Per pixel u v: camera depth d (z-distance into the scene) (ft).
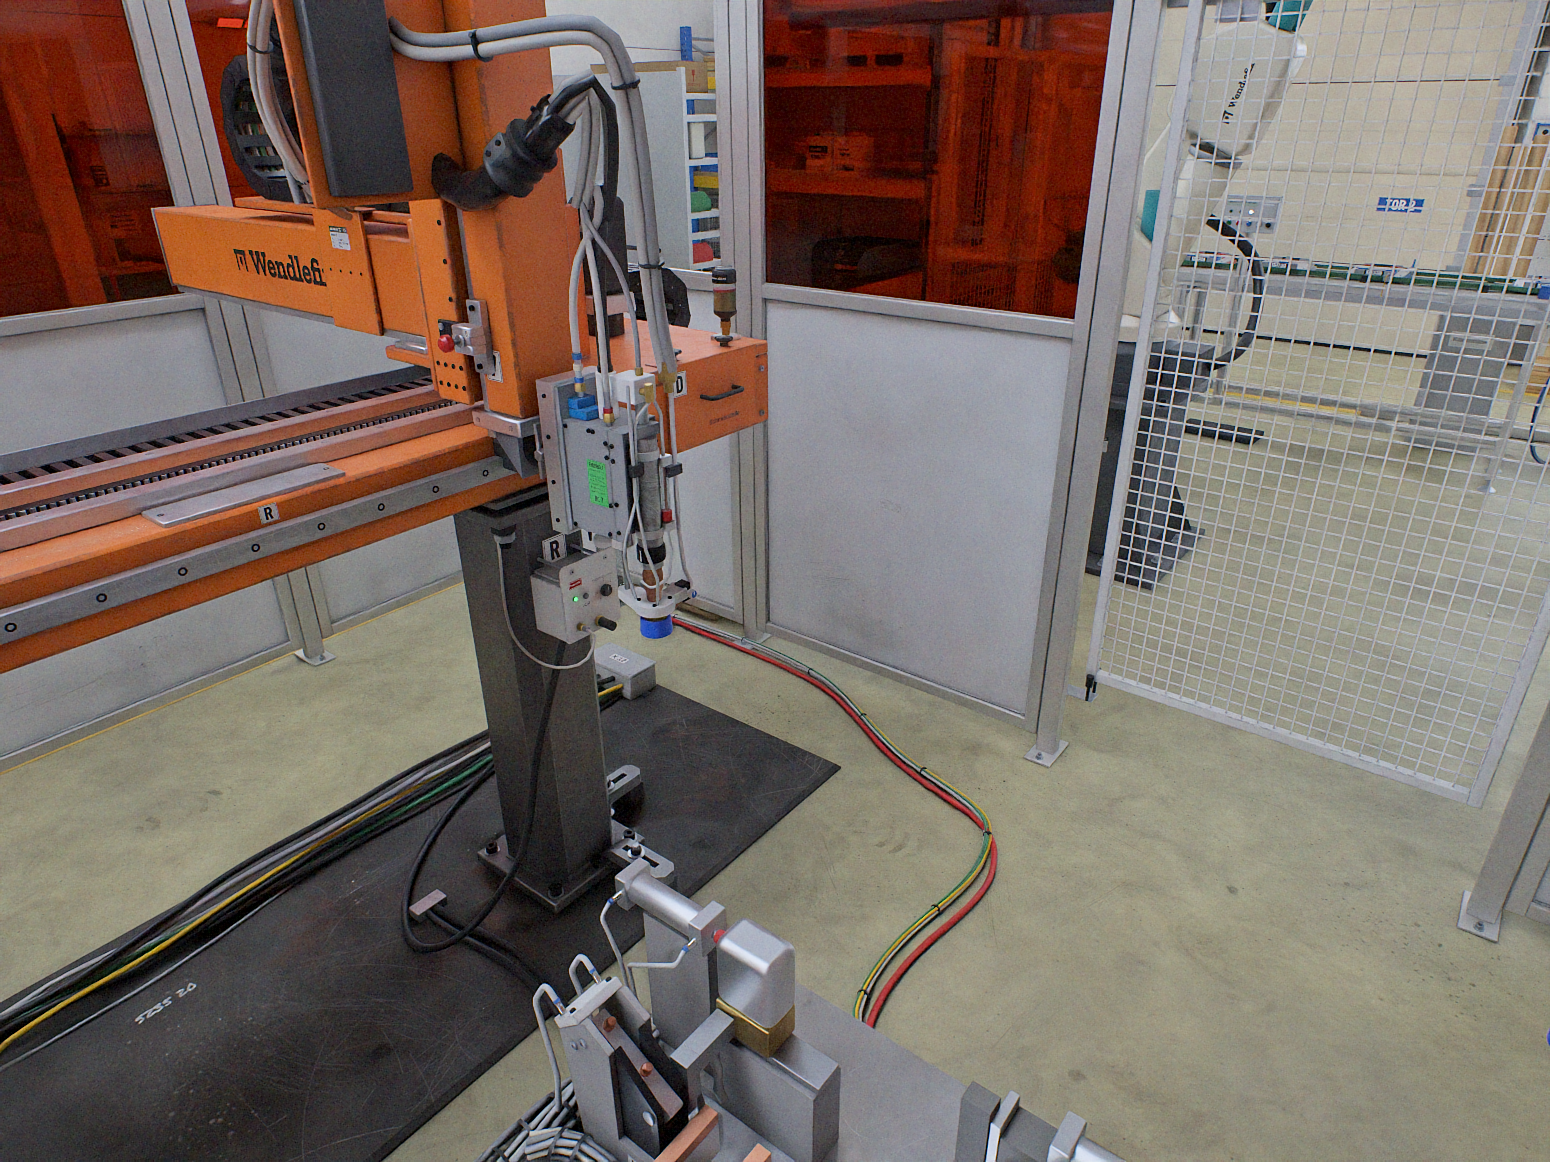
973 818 8.722
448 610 12.502
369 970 7.178
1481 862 8.245
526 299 5.194
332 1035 6.674
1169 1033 6.735
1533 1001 6.962
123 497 4.659
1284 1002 6.964
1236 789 9.144
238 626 10.631
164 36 8.631
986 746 9.779
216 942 7.428
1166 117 26.524
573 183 22.184
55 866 8.280
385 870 8.125
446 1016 6.810
